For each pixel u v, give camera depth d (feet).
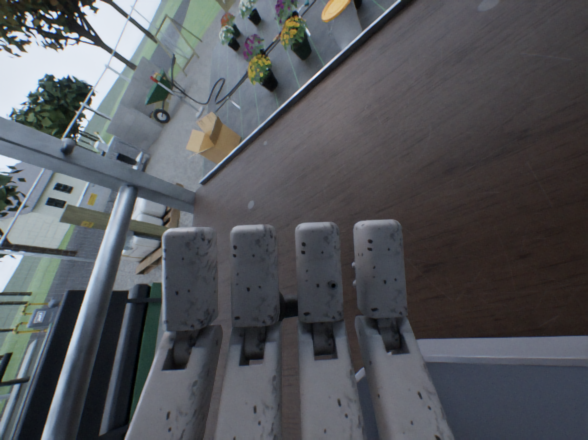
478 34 0.517
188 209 1.344
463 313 0.379
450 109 0.505
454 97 0.508
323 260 0.185
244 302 0.179
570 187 0.343
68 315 3.038
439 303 0.405
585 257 0.311
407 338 0.180
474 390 0.333
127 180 1.042
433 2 0.634
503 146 0.417
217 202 1.110
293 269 0.655
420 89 0.572
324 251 0.185
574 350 0.189
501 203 0.393
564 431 0.270
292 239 0.696
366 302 0.189
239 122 8.599
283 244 0.715
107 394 3.264
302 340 0.182
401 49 0.656
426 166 0.500
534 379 0.299
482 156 0.435
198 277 0.180
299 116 0.887
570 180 0.345
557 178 0.356
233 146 7.780
